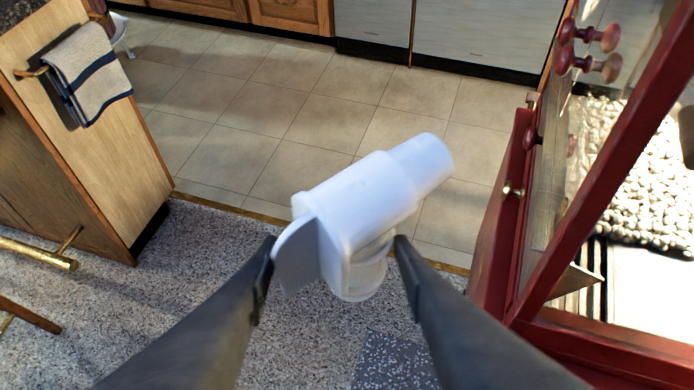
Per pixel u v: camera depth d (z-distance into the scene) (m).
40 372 1.403
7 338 1.473
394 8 2.080
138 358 0.089
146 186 1.581
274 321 1.493
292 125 2.071
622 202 0.635
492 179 1.847
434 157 0.164
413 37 2.164
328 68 2.330
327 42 2.446
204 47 2.473
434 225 1.714
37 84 1.102
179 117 2.123
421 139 0.168
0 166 1.359
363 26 2.199
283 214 1.761
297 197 0.153
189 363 0.088
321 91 2.217
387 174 0.155
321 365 1.401
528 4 1.880
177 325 0.103
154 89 2.257
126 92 1.243
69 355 1.435
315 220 0.146
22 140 1.188
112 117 1.358
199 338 0.097
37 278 1.610
